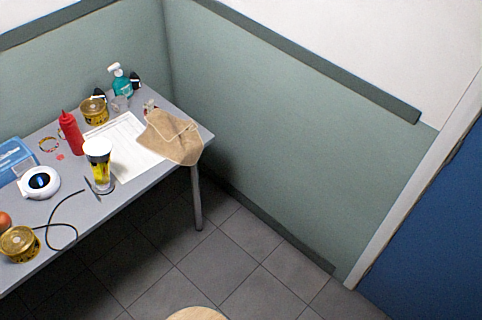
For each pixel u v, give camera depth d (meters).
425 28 0.931
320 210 1.692
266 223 2.117
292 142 1.550
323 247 1.857
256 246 2.046
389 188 1.325
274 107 1.501
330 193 1.571
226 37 1.457
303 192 1.703
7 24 1.213
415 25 0.944
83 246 2.013
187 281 1.919
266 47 1.341
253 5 1.270
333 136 1.367
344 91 1.215
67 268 1.939
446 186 1.176
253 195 2.046
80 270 1.935
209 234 2.079
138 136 1.501
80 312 1.813
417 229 1.369
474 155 1.053
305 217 1.812
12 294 1.852
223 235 2.078
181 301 1.859
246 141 1.784
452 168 1.125
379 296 1.796
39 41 1.319
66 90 1.509
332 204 1.605
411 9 0.928
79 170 1.402
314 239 1.872
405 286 1.613
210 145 2.055
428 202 1.262
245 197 2.111
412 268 1.513
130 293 1.874
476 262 1.269
